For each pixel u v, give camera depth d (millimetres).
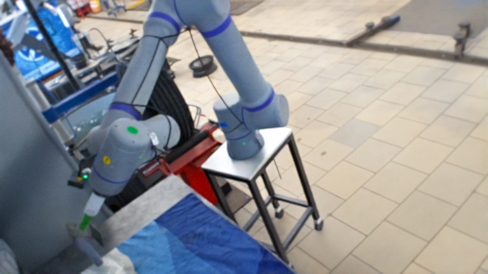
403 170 2537
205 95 4574
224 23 1413
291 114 3570
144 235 1475
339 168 2761
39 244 1564
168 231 1446
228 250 1269
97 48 7792
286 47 4906
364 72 3732
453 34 3719
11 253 1366
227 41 1455
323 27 5017
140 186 2443
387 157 2686
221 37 1437
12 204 1466
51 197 1543
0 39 3009
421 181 2410
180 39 6864
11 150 1416
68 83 5726
